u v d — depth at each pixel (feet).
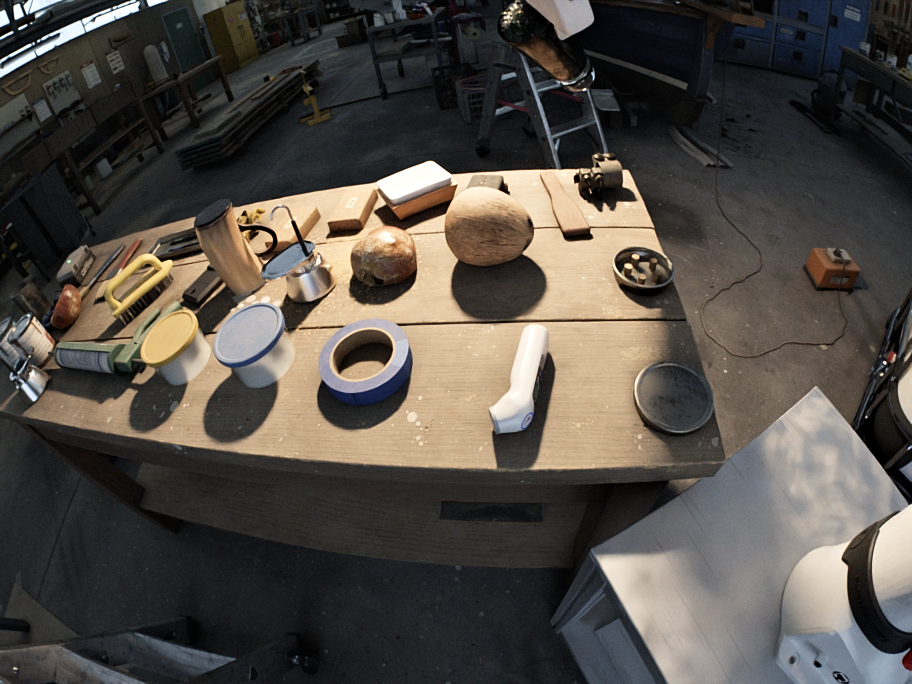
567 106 10.116
